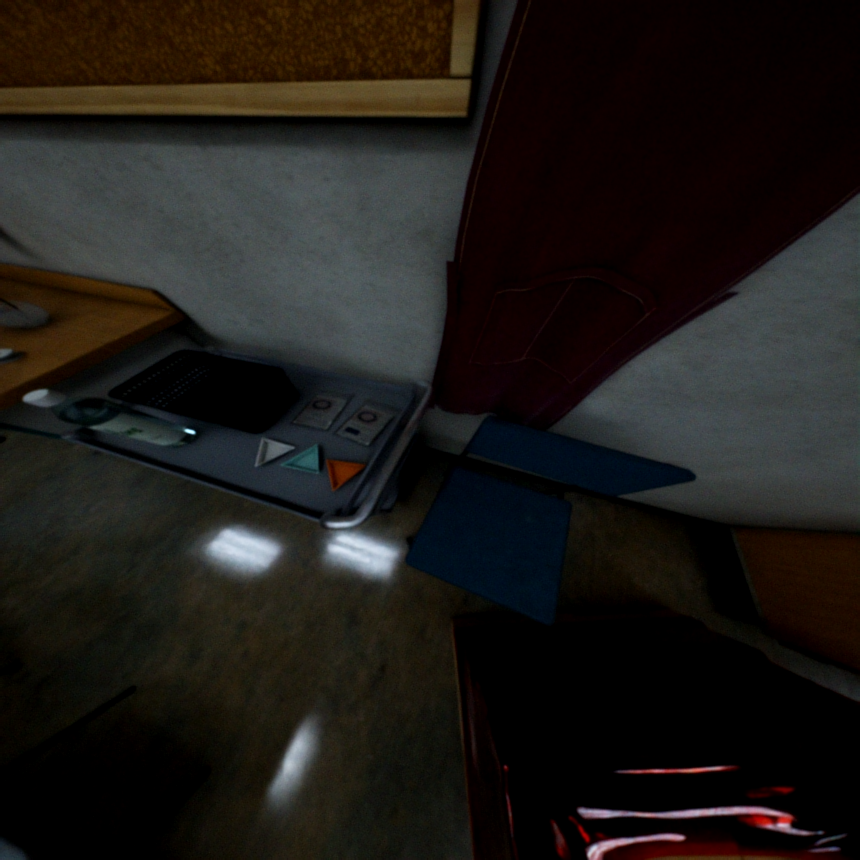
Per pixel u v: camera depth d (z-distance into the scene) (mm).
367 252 305
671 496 824
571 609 858
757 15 109
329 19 153
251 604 863
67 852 572
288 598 874
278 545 981
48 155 307
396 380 609
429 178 219
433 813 606
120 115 243
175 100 209
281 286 409
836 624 640
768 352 277
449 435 901
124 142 266
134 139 260
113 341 507
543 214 195
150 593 881
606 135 143
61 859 567
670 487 750
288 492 405
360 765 650
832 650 630
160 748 666
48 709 709
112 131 259
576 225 190
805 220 159
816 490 523
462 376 448
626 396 417
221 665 767
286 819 600
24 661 771
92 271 541
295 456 435
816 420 348
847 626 624
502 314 290
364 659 777
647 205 179
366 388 560
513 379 433
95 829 591
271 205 284
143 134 253
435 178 218
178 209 326
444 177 216
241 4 157
